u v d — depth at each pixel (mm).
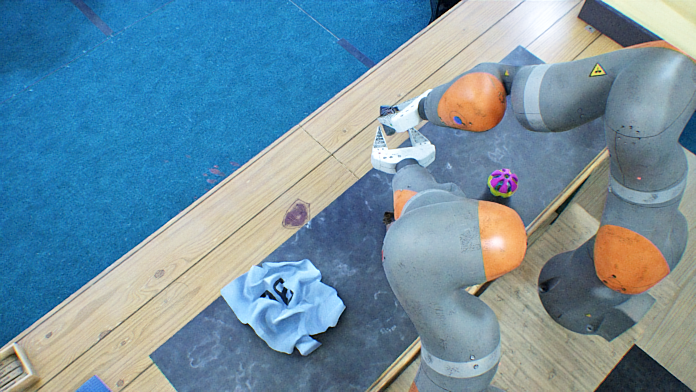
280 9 3281
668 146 954
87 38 3157
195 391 1387
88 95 2975
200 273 1530
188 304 1489
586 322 1502
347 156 1708
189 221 1601
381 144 1446
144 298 1495
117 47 3130
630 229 1149
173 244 1567
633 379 2341
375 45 3165
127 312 1477
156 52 3118
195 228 1591
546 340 1534
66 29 3186
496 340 940
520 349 1522
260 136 2872
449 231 836
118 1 3291
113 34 3173
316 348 1425
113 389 1388
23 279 2504
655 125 914
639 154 963
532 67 1136
